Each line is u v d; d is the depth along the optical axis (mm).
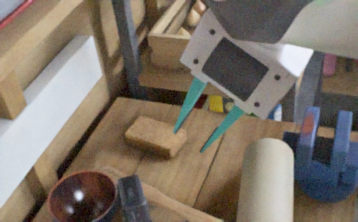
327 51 284
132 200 691
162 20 1126
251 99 457
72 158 1019
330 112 2298
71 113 908
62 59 882
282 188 510
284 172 529
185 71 1101
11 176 757
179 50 1069
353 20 250
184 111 535
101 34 1060
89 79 954
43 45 863
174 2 1189
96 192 823
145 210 694
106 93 1124
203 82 496
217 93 1059
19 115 763
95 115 1089
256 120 973
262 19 239
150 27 1292
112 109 1054
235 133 950
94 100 1075
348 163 751
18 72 806
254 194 503
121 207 710
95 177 815
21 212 867
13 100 746
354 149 773
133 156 931
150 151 932
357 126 2199
